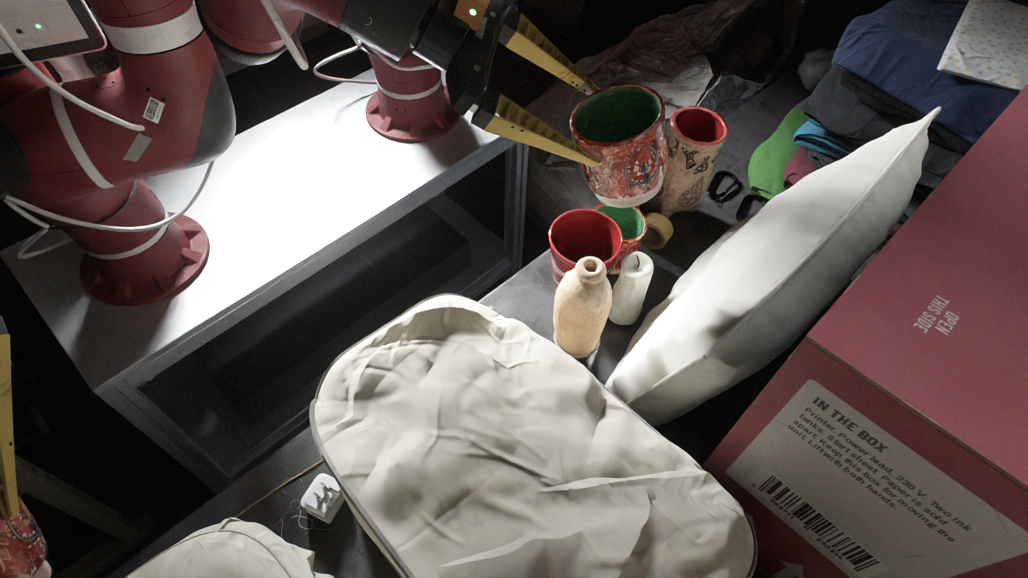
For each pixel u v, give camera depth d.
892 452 0.429
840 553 0.546
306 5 0.458
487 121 0.482
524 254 1.924
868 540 0.506
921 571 0.480
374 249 1.597
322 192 1.193
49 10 0.727
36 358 1.666
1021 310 0.441
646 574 0.466
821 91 0.938
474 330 0.621
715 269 0.711
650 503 0.499
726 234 0.912
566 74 0.566
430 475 0.516
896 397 0.398
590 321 0.674
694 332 0.593
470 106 0.479
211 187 1.193
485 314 0.650
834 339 0.423
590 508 0.506
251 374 1.375
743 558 0.479
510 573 0.463
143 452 1.520
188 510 1.441
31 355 1.671
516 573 0.462
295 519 0.723
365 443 0.535
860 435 0.442
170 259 1.042
